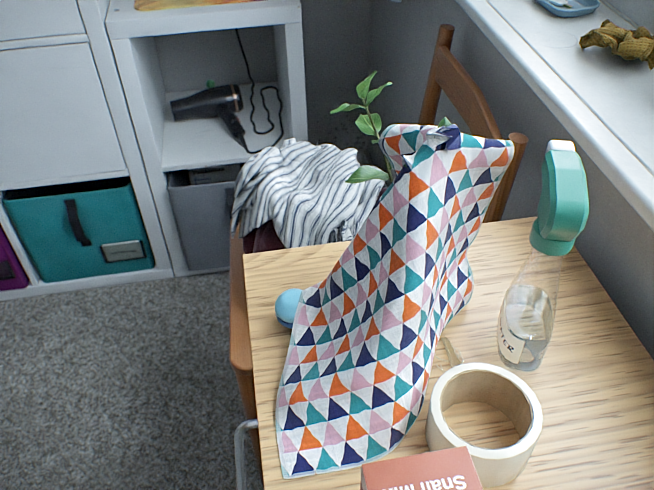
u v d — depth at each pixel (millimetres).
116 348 1585
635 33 779
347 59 1838
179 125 1653
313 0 1700
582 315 624
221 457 1352
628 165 612
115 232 1625
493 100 967
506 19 885
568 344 597
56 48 1273
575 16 879
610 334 605
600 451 514
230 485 1304
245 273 681
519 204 922
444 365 583
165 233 1655
